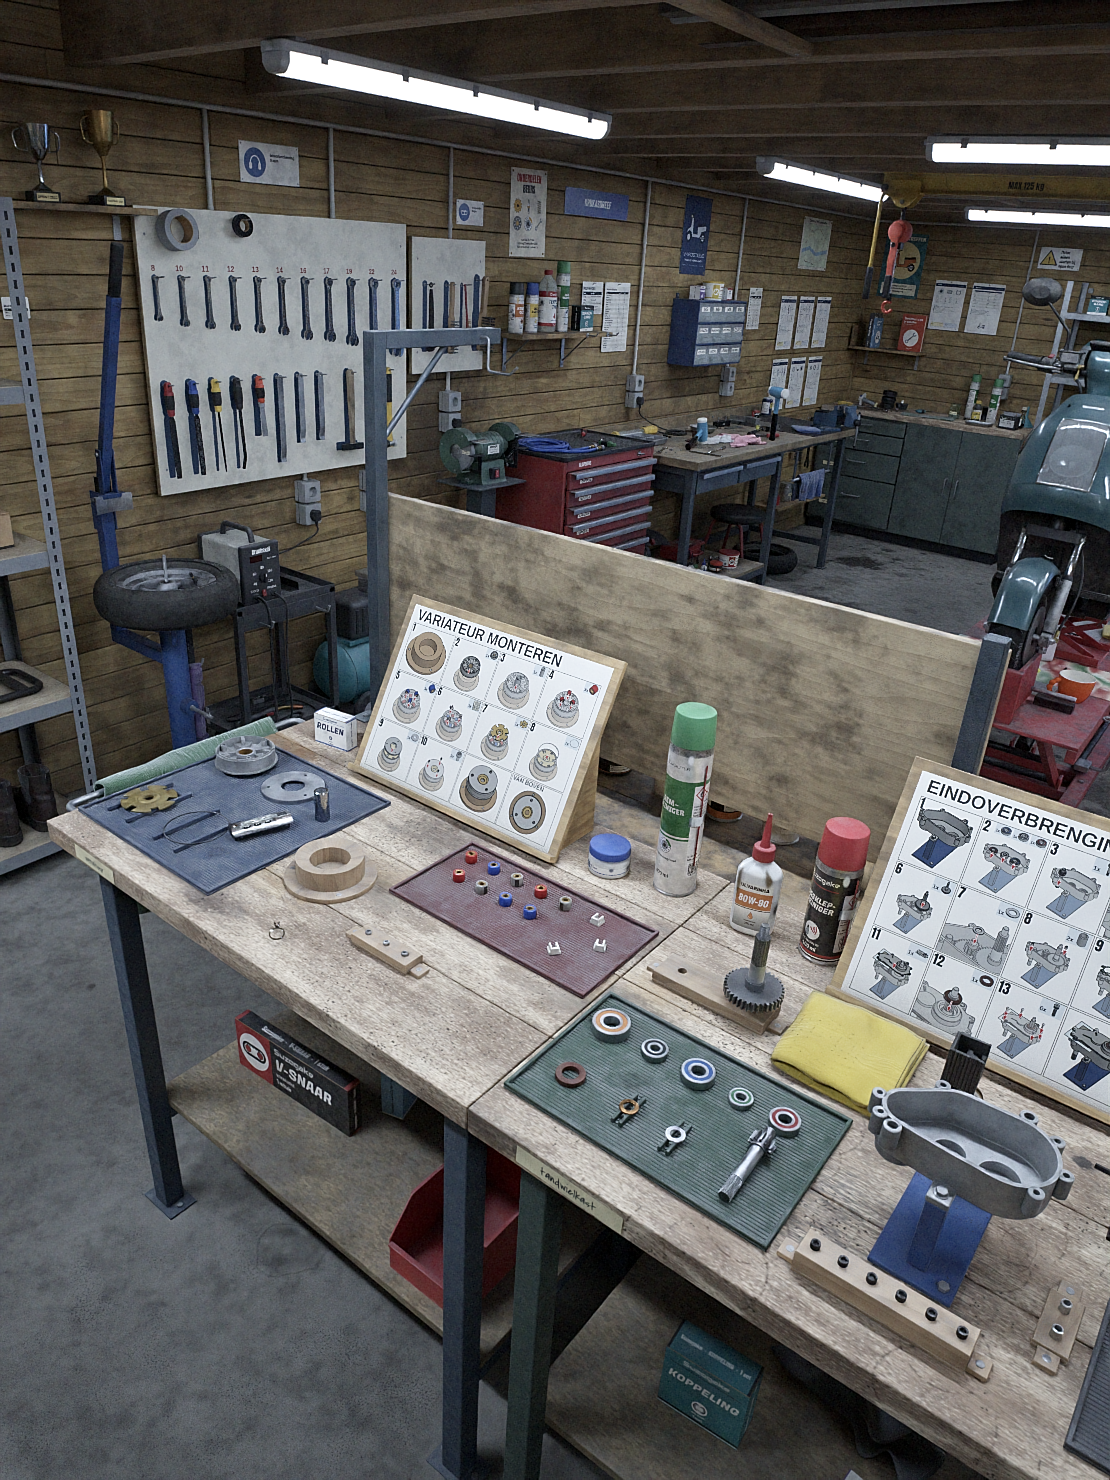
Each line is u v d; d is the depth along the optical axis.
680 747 1.390
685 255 5.264
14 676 2.949
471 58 2.575
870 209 6.844
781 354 6.472
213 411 3.320
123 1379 1.652
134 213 2.824
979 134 2.970
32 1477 1.503
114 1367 1.669
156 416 3.164
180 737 3.159
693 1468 1.334
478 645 1.675
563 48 2.412
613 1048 1.194
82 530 3.136
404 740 1.727
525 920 1.414
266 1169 1.740
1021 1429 0.812
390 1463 1.562
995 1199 0.888
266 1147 1.783
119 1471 1.522
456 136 3.819
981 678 1.292
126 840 1.533
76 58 2.627
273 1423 1.605
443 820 1.652
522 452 4.332
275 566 3.393
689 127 3.483
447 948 1.351
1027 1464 0.786
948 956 1.230
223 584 2.935
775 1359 1.480
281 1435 1.589
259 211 3.271
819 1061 1.156
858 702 1.442
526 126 3.871
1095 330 6.413
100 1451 1.546
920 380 7.166
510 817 1.592
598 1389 1.427
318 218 3.403
